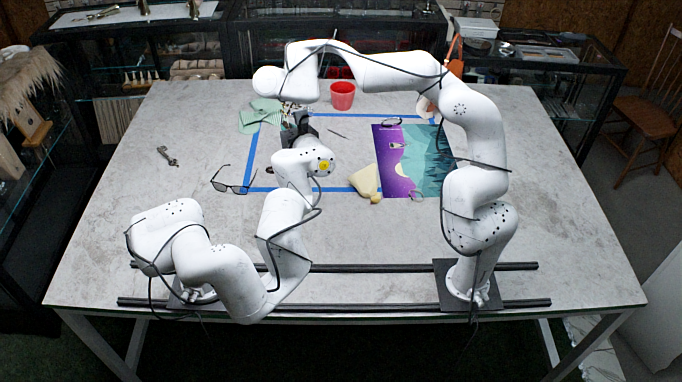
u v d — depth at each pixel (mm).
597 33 3360
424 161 1602
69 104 2061
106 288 1184
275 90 961
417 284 1227
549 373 1669
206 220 1379
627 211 2581
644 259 2306
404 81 899
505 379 1828
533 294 1202
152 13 1940
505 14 3262
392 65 870
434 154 1632
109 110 2422
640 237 2426
